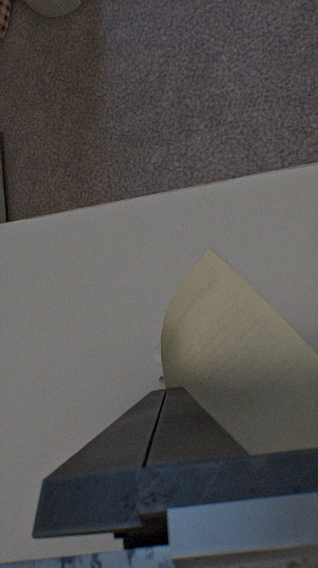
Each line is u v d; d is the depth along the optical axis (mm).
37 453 229
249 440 173
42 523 64
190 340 181
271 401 168
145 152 989
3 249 233
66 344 216
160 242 188
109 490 66
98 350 207
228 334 175
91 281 206
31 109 1141
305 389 162
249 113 873
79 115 1069
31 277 224
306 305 161
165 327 168
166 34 949
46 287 220
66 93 1084
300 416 163
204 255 173
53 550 227
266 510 55
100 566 57
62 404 219
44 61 1112
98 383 208
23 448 234
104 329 204
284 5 831
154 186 983
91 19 1038
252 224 169
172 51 944
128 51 995
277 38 840
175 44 940
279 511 55
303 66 821
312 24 810
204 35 909
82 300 210
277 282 165
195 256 181
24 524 236
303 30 817
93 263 205
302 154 830
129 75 998
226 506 56
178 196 183
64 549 224
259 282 169
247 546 52
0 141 1199
